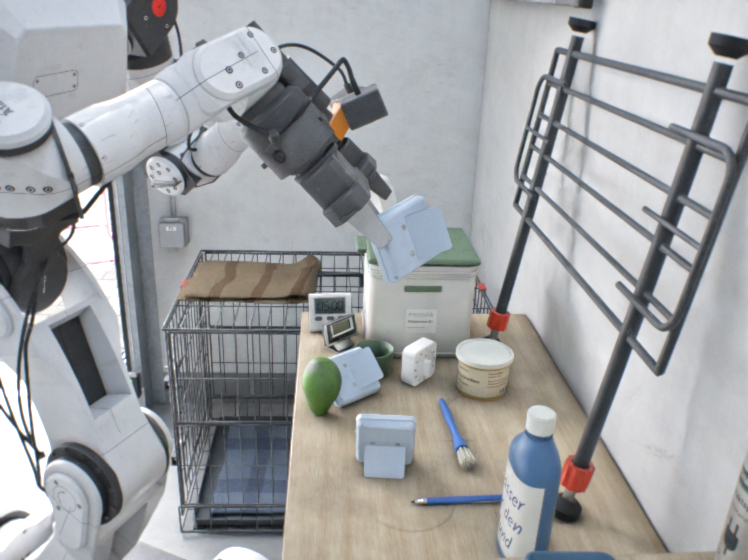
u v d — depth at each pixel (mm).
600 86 1153
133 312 2134
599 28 1157
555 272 1378
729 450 767
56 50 843
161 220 2089
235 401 2384
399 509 953
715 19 802
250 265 1886
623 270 889
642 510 966
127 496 1066
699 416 833
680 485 874
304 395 1215
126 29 942
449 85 2027
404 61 1994
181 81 703
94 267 3482
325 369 1119
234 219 2142
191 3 1902
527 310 1567
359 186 794
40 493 1919
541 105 1308
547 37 1437
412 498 975
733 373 763
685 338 870
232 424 1675
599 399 885
